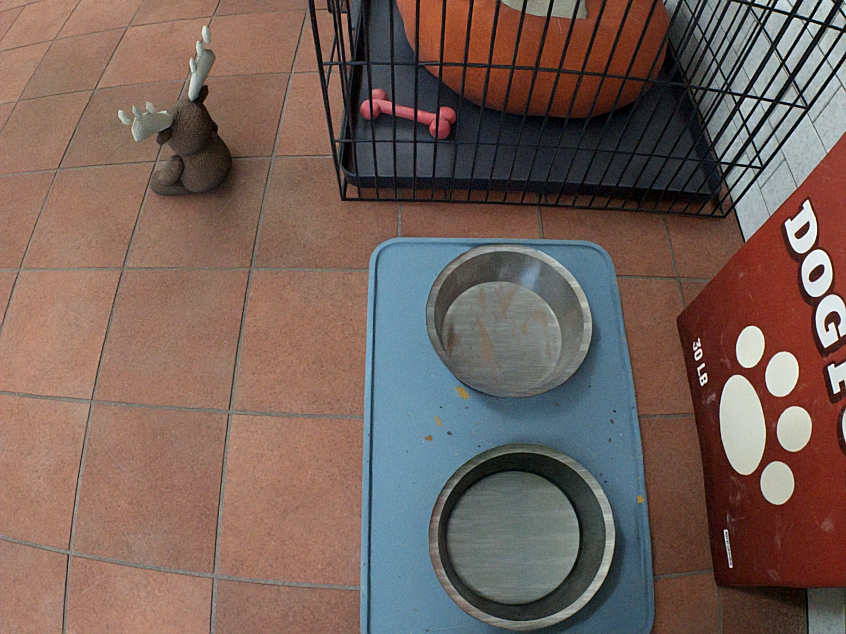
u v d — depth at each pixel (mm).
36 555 558
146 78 911
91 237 758
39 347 680
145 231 762
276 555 579
